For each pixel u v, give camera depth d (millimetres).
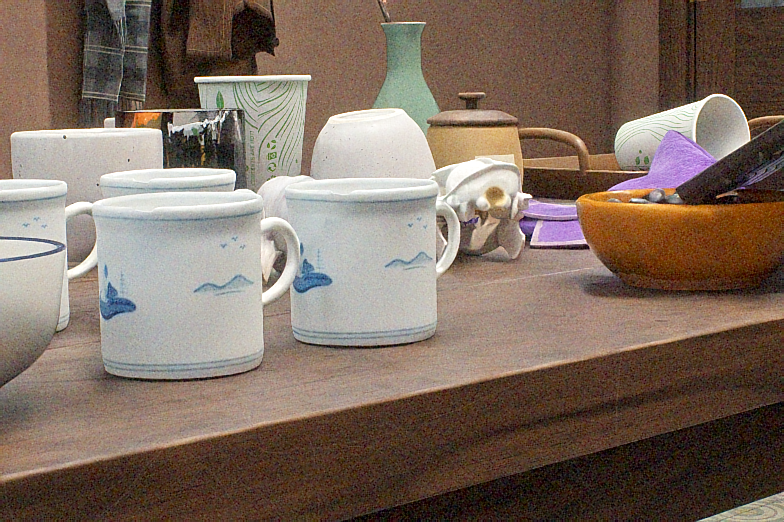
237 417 541
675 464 808
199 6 3005
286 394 578
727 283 823
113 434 519
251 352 622
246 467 529
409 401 578
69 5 2965
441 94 3644
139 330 606
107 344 619
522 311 765
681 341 688
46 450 498
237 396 576
